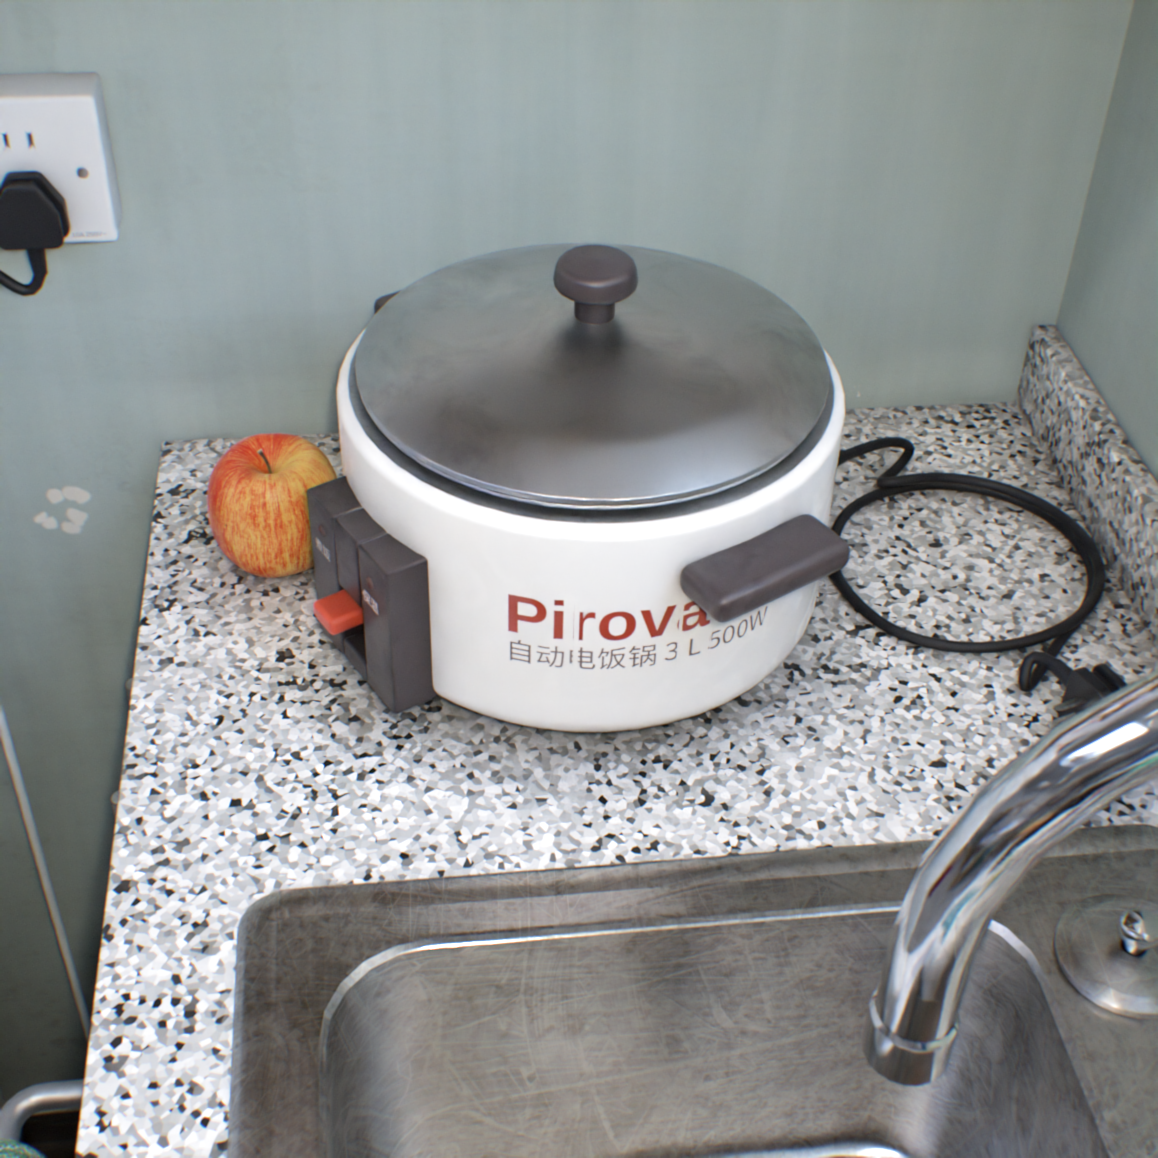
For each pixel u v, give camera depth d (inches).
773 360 32.08
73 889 51.93
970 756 34.02
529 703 32.13
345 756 33.52
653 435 30.03
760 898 30.91
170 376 40.64
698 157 38.63
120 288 38.96
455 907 30.55
